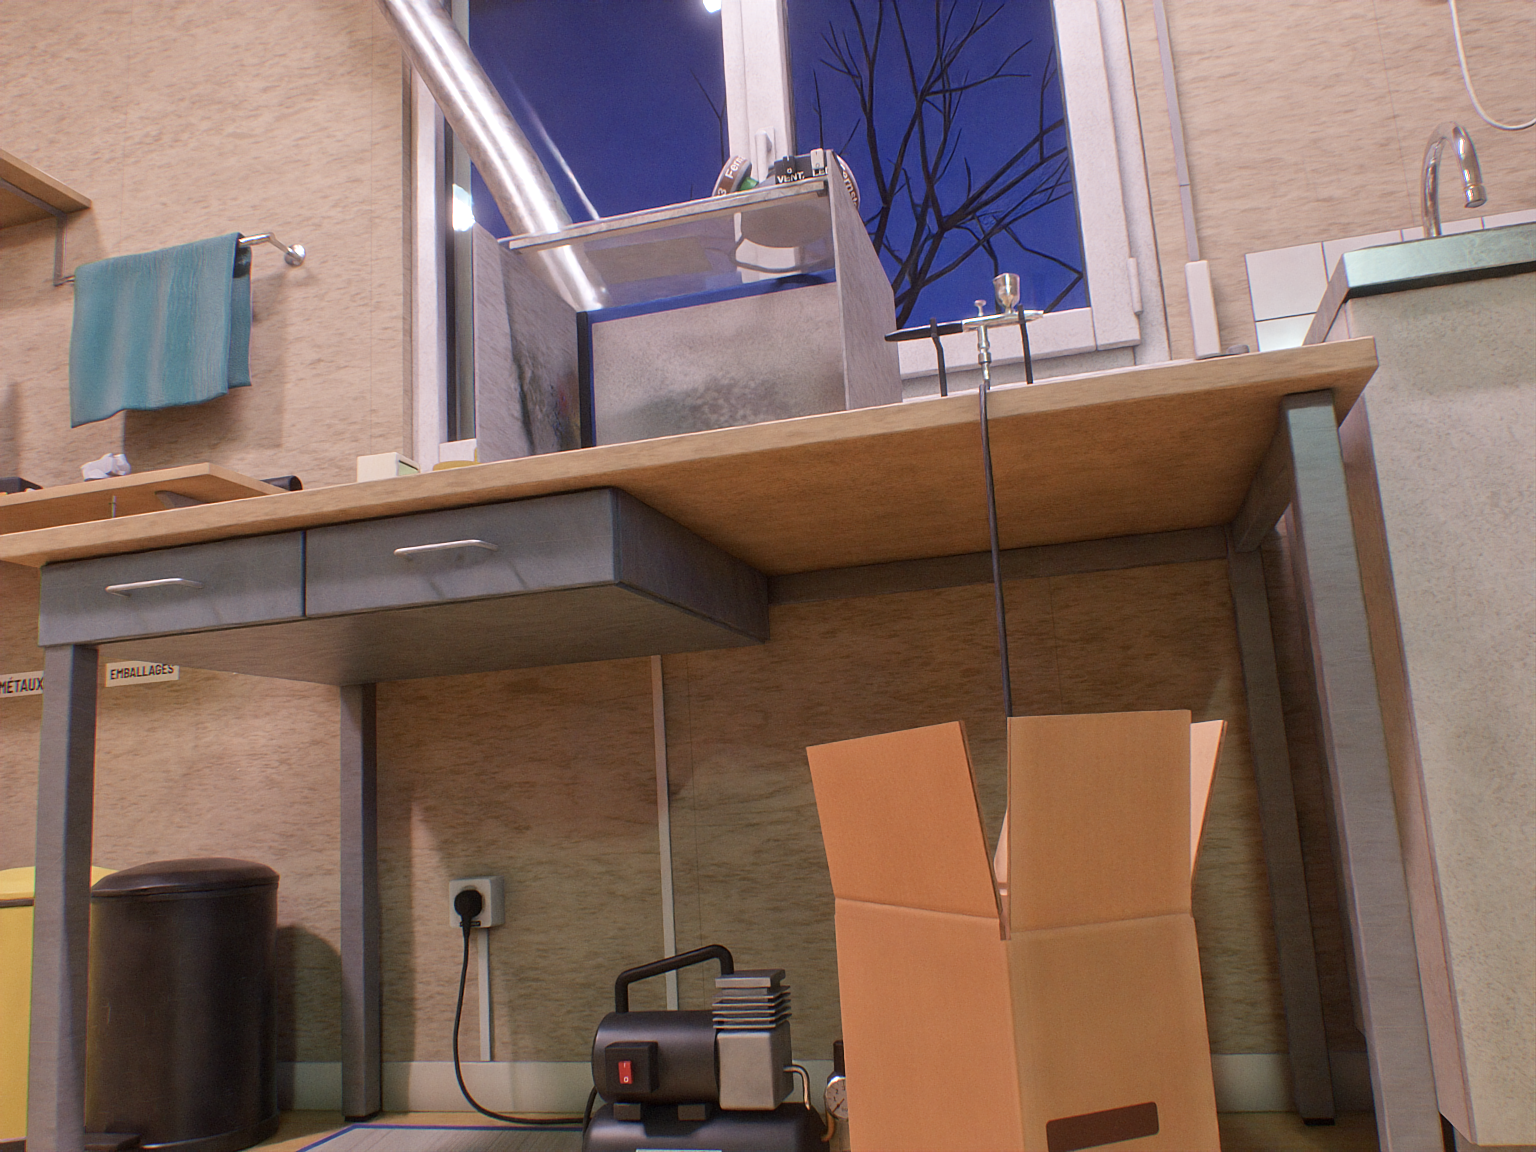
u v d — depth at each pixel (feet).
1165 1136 1.764
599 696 5.961
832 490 4.131
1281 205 5.472
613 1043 4.058
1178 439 3.773
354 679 5.863
